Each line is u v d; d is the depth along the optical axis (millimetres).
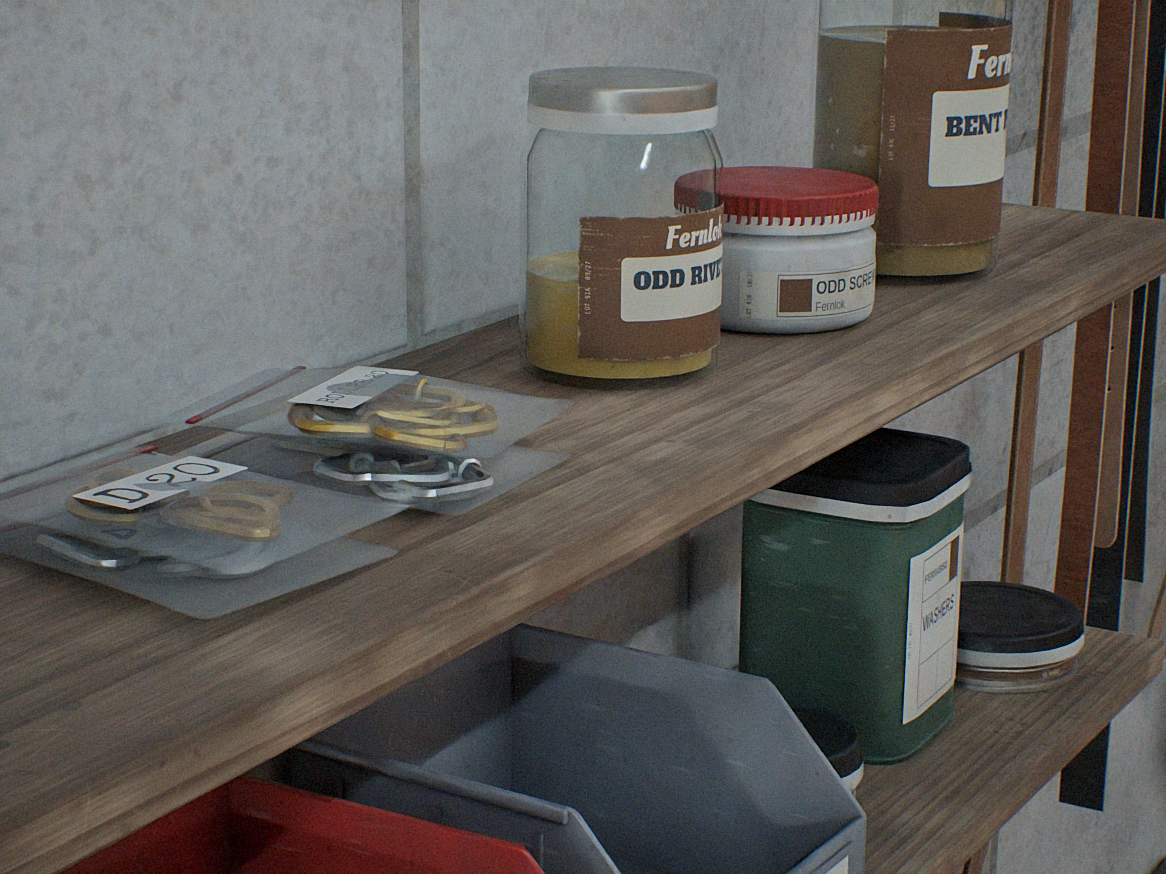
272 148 841
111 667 602
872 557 1077
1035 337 1021
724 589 1203
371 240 900
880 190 1034
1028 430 1452
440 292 945
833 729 1046
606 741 986
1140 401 1542
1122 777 1865
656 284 855
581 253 853
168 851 823
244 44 819
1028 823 1681
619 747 983
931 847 1018
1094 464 1420
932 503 1078
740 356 923
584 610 1083
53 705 577
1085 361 1409
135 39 772
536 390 870
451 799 849
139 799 549
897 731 1100
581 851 824
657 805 980
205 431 813
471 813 846
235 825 851
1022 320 1005
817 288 949
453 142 938
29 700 580
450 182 940
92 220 767
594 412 841
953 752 1116
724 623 1209
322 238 873
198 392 825
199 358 823
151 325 799
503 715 1004
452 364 906
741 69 1139
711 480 777
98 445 786
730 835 964
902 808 1056
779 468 820
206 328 824
